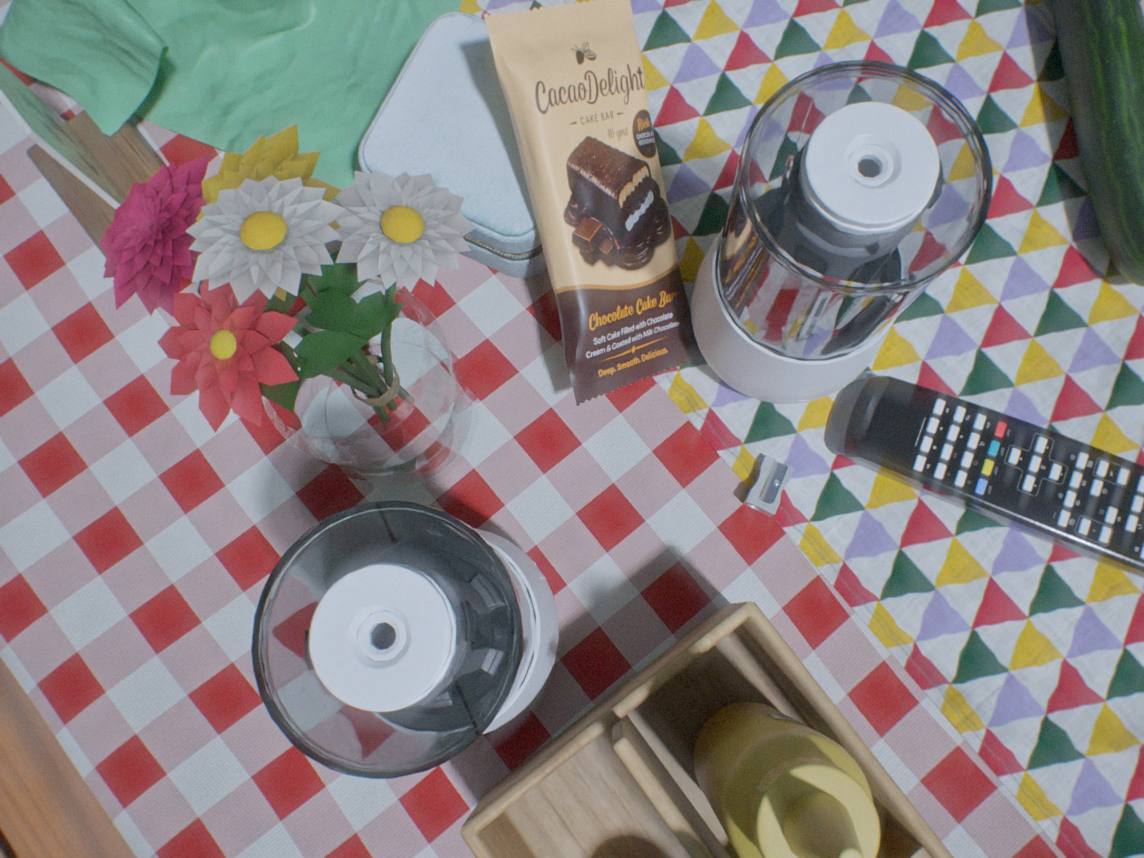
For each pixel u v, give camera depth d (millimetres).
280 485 490
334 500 488
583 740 390
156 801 455
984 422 463
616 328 458
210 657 473
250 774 461
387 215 311
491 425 493
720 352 449
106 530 487
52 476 493
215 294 301
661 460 487
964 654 464
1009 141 515
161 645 474
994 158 514
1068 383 488
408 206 314
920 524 477
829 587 473
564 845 447
